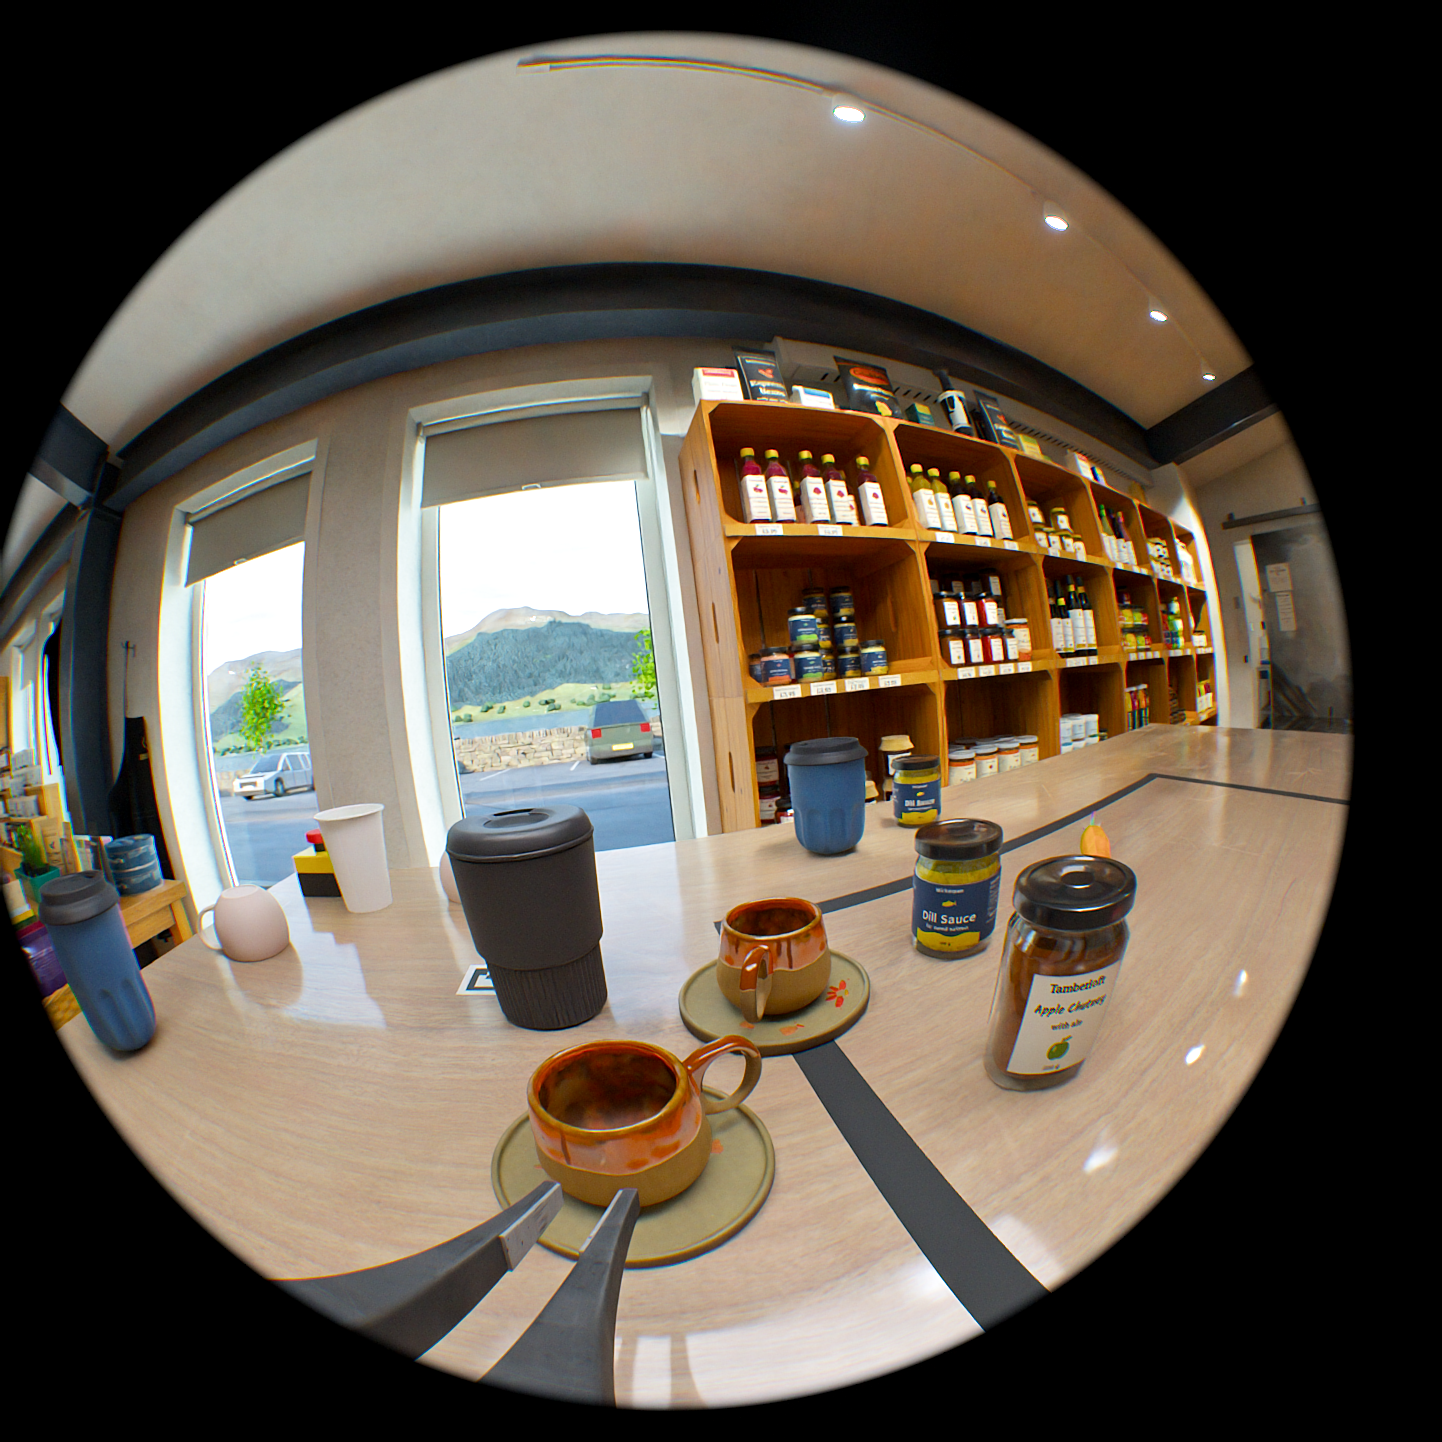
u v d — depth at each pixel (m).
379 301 0.979
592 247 1.012
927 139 0.395
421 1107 0.180
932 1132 0.136
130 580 1.032
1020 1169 0.090
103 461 0.692
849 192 0.738
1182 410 1.153
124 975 0.126
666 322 1.184
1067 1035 0.126
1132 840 0.339
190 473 1.069
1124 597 1.435
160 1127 0.063
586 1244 0.055
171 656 1.169
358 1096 0.176
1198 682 1.507
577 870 0.275
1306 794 0.162
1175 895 0.214
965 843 0.272
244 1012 0.222
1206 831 0.270
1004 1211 0.072
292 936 0.376
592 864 0.292
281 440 1.142
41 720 0.880
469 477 1.388
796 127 0.491
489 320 1.106
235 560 1.224
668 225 0.946
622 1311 0.067
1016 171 0.358
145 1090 0.081
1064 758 0.758
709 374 1.108
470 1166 0.142
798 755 0.538
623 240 0.998
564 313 1.076
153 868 0.707
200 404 0.924
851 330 1.199
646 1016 0.281
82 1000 0.077
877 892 0.417
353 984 0.304
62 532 0.737
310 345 1.004
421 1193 0.117
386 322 1.049
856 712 1.426
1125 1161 0.055
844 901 0.413
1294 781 0.208
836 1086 0.188
